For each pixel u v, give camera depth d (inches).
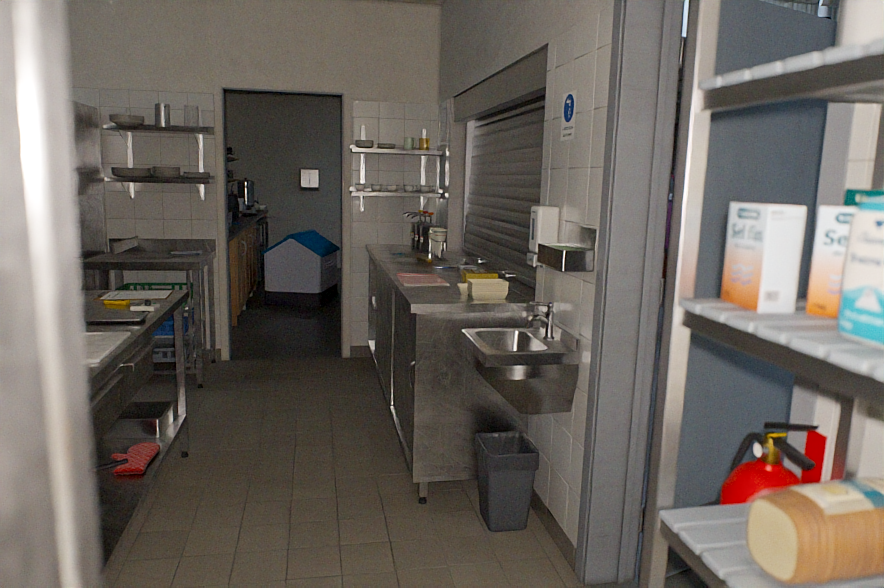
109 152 185.98
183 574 93.58
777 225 35.30
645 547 43.94
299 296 289.25
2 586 11.29
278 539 103.62
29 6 12.81
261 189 399.09
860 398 26.76
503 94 135.55
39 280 13.65
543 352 93.14
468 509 115.02
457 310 110.08
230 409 160.57
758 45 86.60
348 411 161.68
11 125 11.80
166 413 120.70
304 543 102.71
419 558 99.59
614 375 88.84
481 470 109.93
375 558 99.24
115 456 108.64
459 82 173.37
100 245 186.93
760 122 89.30
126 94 184.19
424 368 111.01
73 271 14.88
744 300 37.42
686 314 39.56
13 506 11.77
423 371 111.07
